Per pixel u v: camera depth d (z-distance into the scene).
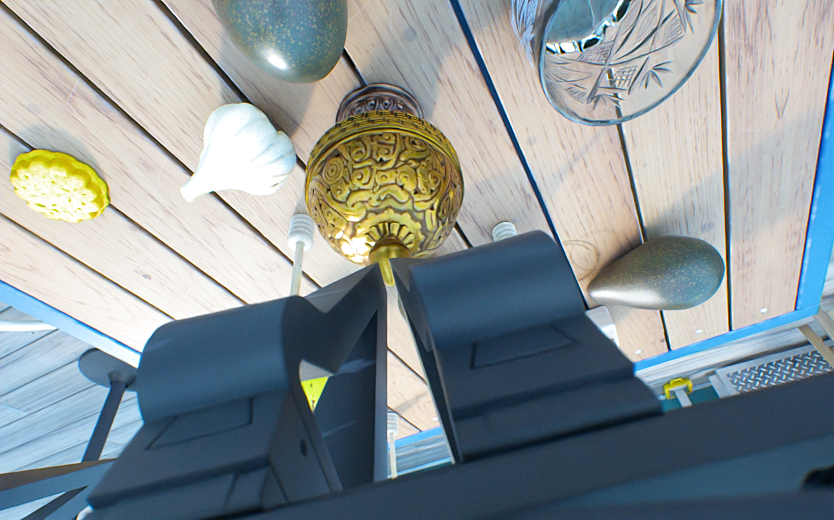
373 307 0.113
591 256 0.443
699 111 0.338
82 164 0.322
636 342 0.565
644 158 0.364
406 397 0.614
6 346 1.607
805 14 0.293
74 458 2.278
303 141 0.327
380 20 0.274
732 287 0.501
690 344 0.581
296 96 0.303
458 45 0.289
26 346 1.619
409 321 0.112
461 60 0.295
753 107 0.339
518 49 0.294
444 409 0.092
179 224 0.371
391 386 0.589
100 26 0.263
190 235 0.380
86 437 2.135
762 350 2.110
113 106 0.299
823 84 0.331
